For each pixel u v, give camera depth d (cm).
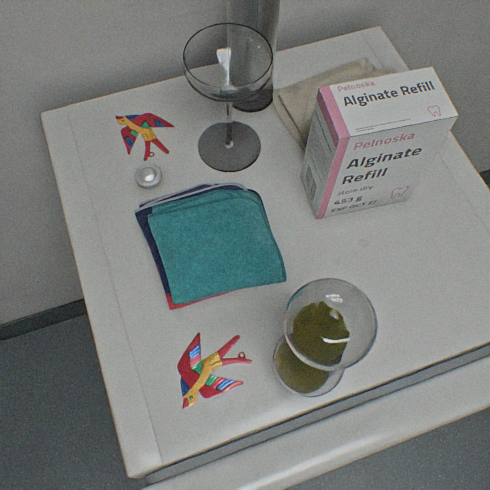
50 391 139.0
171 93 75.2
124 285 62.0
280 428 56.5
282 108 73.6
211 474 53.3
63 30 66.8
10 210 95.7
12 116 76.4
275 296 61.6
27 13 63.1
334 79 76.3
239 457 54.2
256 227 63.0
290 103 73.2
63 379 140.4
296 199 67.5
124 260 63.4
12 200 93.4
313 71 77.4
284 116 73.1
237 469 53.5
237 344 59.0
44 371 141.3
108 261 63.4
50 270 120.6
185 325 59.9
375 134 51.8
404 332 59.8
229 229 62.0
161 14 69.9
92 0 64.6
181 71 80.2
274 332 59.6
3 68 68.7
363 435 55.2
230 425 55.1
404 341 59.3
